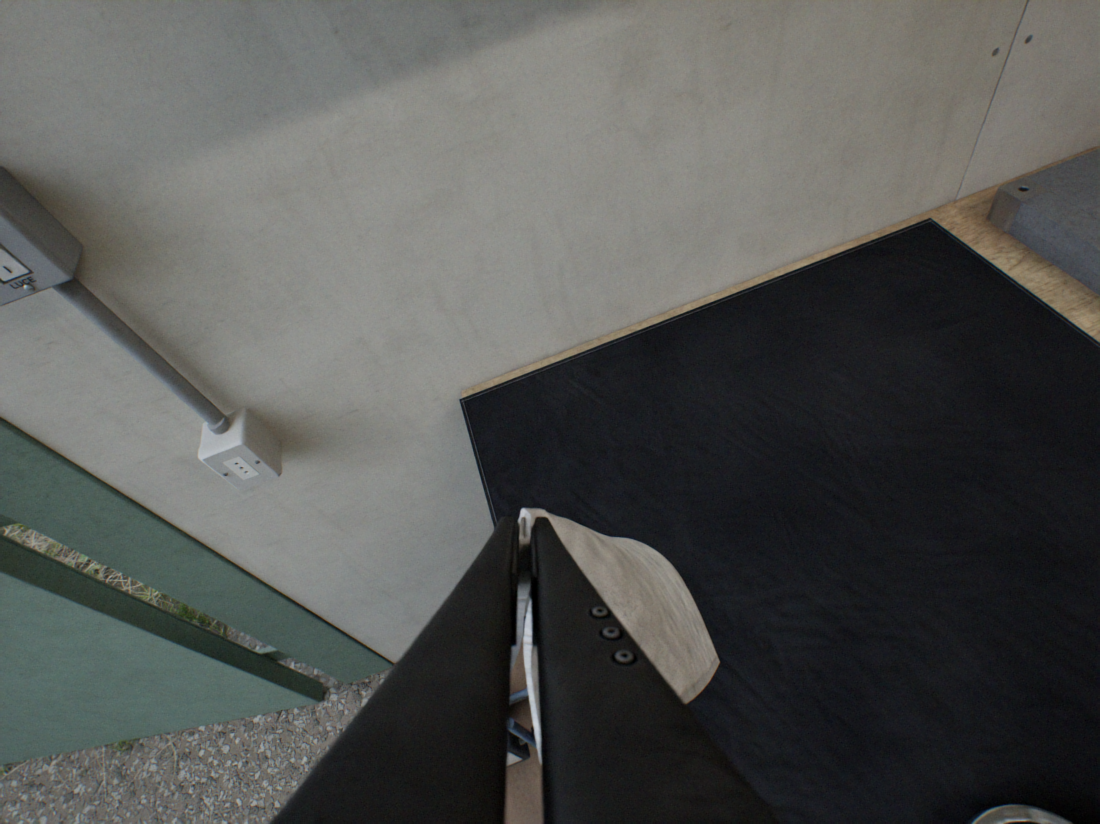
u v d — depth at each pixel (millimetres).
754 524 587
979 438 589
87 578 875
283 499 859
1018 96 713
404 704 79
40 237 478
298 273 609
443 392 795
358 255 614
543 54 525
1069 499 536
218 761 1361
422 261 641
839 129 673
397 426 817
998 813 395
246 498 835
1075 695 451
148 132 481
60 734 1324
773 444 635
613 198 653
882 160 724
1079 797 417
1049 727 443
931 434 602
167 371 625
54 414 647
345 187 559
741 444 644
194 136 493
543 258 684
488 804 65
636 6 519
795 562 556
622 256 716
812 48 594
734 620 537
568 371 762
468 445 892
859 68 625
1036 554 515
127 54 441
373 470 871
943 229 767
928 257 744
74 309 569
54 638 933
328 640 1211
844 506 578
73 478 712
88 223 518
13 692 1091
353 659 1312
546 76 539
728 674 512
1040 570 507
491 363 782
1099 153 719
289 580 1018
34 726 1258
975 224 761
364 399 763
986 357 641
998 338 652
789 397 666
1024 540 524
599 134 594
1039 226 690
